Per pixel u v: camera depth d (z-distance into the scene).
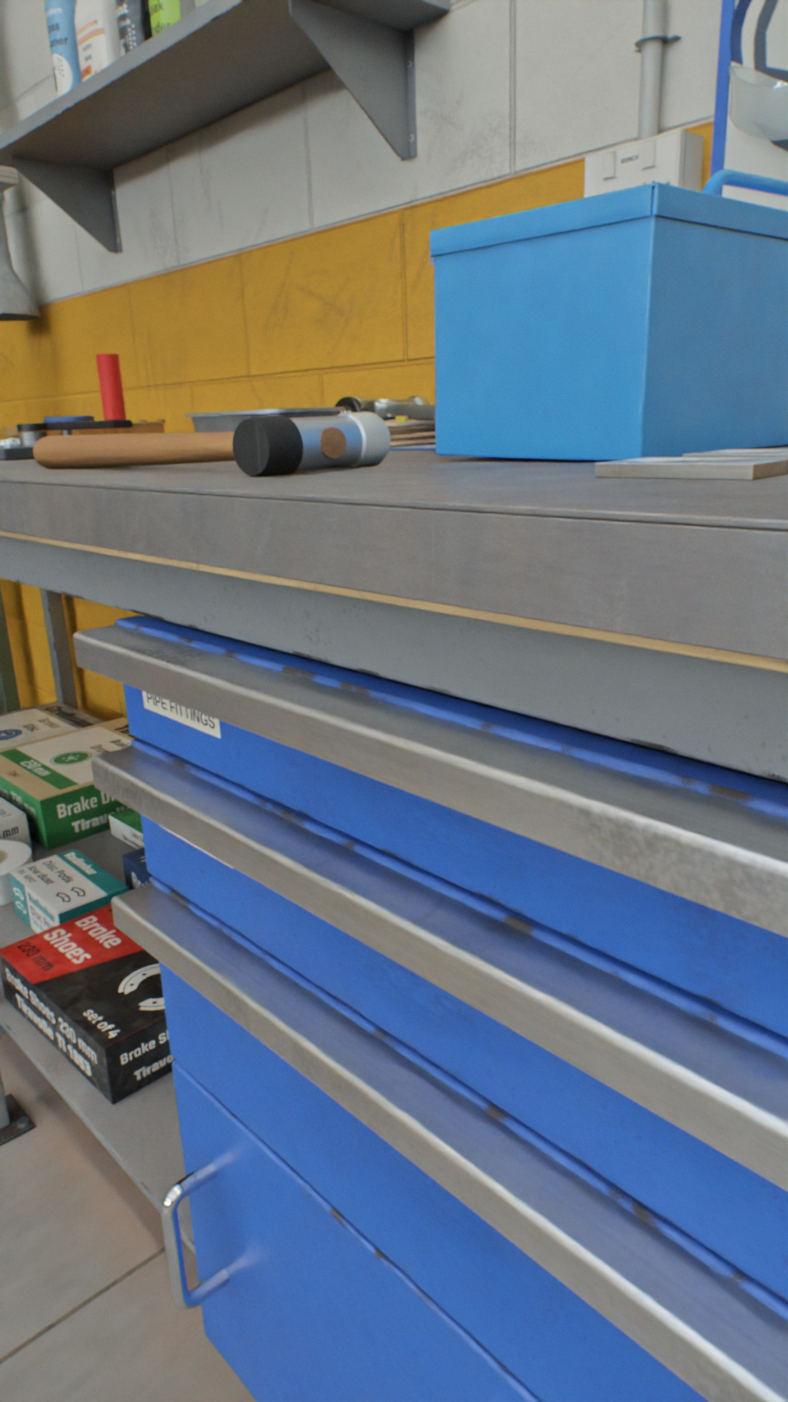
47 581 0.680
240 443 0.500
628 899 0.337
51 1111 1.328
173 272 1.730
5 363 2.381
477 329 0.539
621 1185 0.373
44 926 1.388
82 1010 1.107
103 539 0.518
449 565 0.323
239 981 0.535
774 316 0.539
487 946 0.372
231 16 1.146
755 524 0.239
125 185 1.782
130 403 1.958
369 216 1.333
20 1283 1.066
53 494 0.554
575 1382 0.425
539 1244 0.373
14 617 2.753
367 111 1.193
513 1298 0.445
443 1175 0.412
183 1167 0.967
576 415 0.502
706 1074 0.297
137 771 0.577
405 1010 0.458
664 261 0.458
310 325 1.480
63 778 1.772
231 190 1.549
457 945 0.374
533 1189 0.385
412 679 0.405
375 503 0.344
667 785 0.311
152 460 0.616
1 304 2.013
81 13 1.507
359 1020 0.493
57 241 2.030
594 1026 0.324
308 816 0.494
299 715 0.414
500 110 1.134
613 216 0.459
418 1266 0.503
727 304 0.503
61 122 1.516
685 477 0.370
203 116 1.510
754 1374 0.310
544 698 0.351
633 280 0.460
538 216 0.490
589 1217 0.371
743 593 0.246
